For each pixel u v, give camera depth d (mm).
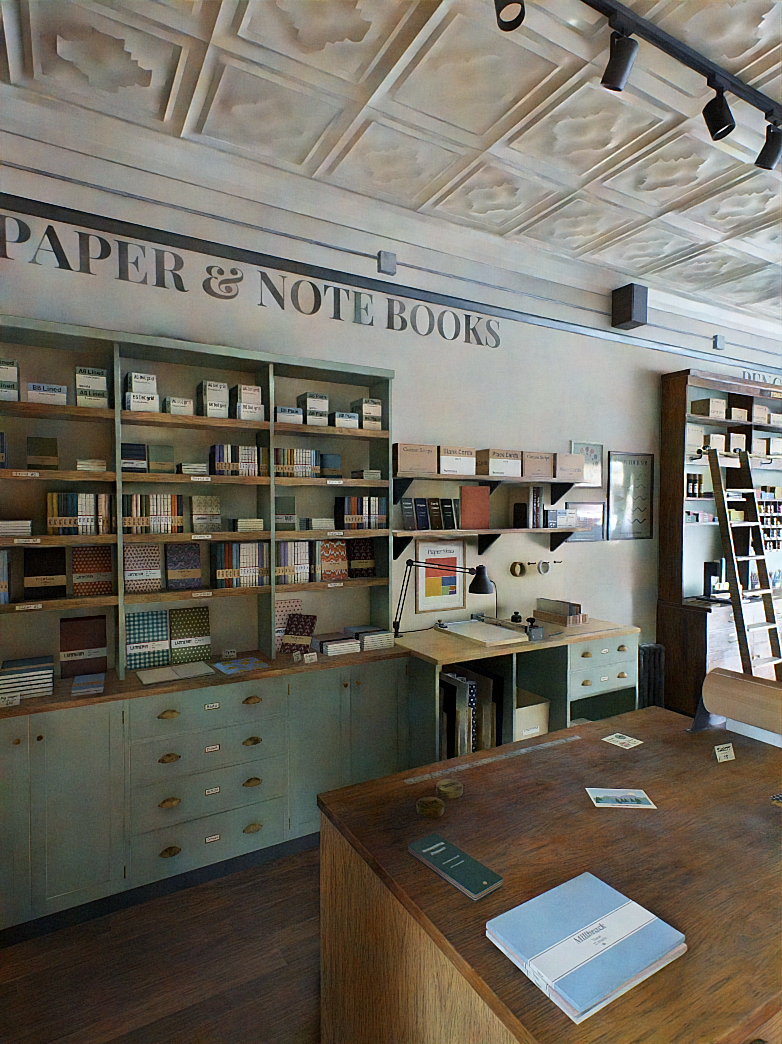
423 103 2416
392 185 3017
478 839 1227
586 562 4193
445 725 2881
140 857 2339
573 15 1997
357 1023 1274
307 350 3079
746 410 4786
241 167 2797
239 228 2883
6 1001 1934
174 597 2538
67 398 2511
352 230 3189
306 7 1963
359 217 3171
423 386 3450
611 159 2799
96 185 2552
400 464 3097
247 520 2714
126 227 2609
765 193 3122
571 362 4056
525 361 3844
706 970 888
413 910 1031
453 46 2127
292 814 2658
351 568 3110
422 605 3443
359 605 3248
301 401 2927
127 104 2427
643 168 2865
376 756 2877
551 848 1196
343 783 2783
